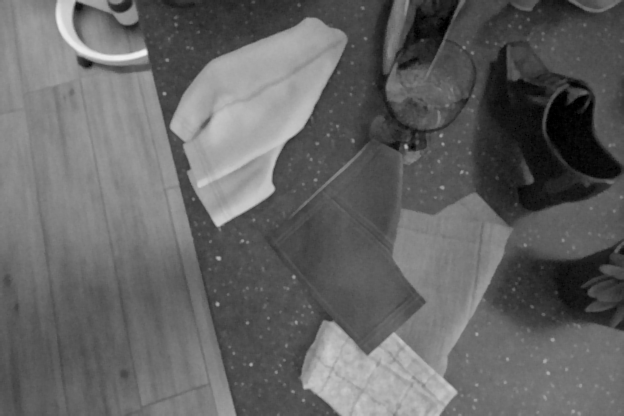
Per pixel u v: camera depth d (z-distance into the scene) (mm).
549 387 395
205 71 474
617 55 506
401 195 452
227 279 424
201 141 461
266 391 393
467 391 394
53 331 1269
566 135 419
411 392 382
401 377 386
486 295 420
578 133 403
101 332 1269
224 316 413
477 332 410
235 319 413
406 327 403
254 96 467
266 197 450
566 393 394
